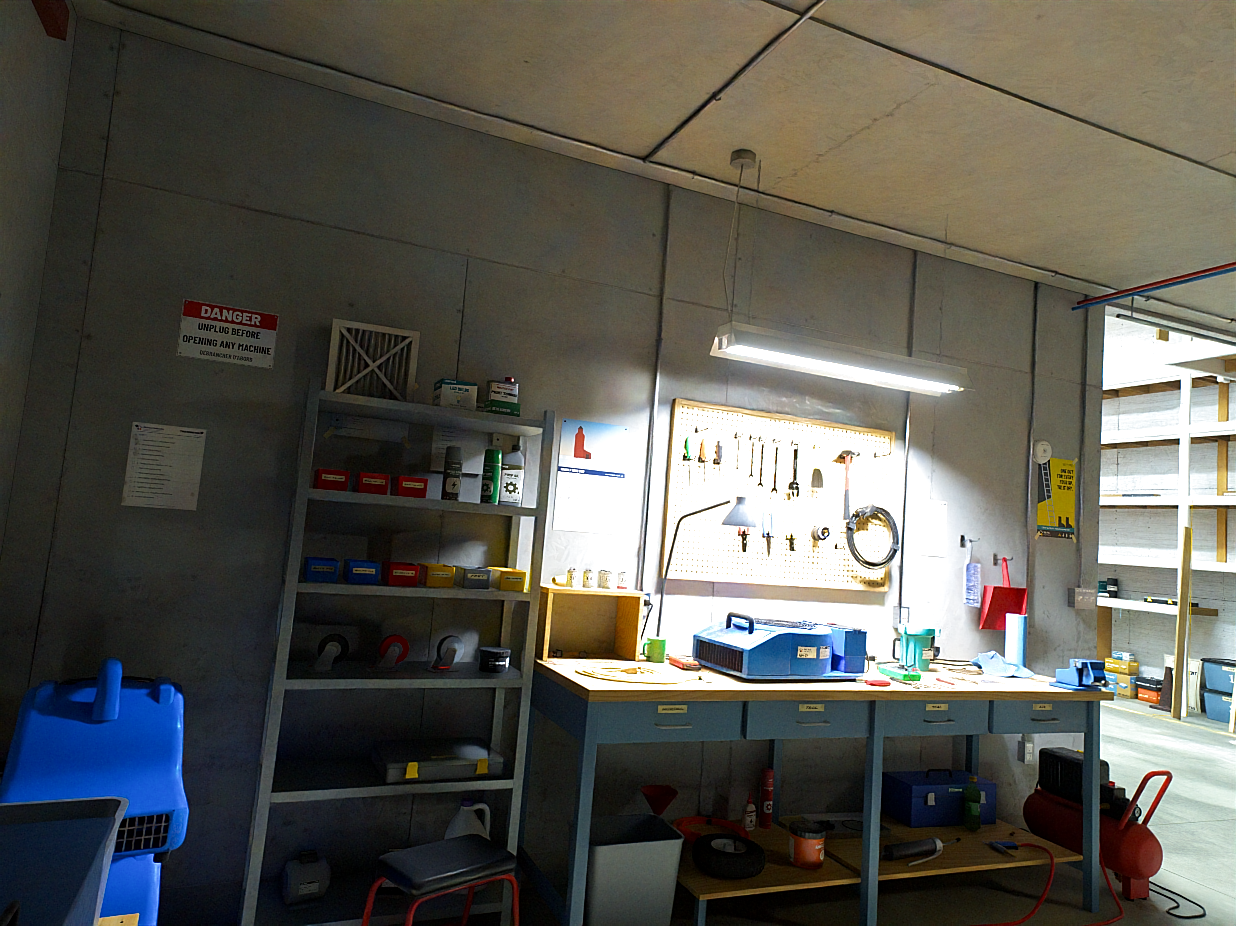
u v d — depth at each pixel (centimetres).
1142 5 232.5
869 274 409.9
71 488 270.6
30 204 250.1
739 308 378.1
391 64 289.5
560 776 331.6
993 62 261.9
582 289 346.9
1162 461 988.9
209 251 290.5
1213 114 283.5
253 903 253.4
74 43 278.2
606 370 349.4
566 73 285.6
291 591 261.9
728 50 265.2
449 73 291.9
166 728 238.3
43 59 248.7
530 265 338.2
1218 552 919.2
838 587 388.2
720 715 285.4
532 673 292.2
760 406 379.8
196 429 285.6
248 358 293.3
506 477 305.3
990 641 429.0
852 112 296.4
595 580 342.2
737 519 324.0
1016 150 315.5
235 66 297.5
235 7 265.4
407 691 309.4
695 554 359.1
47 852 107.3
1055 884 375.6
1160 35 244.6
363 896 280.7
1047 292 459.8
